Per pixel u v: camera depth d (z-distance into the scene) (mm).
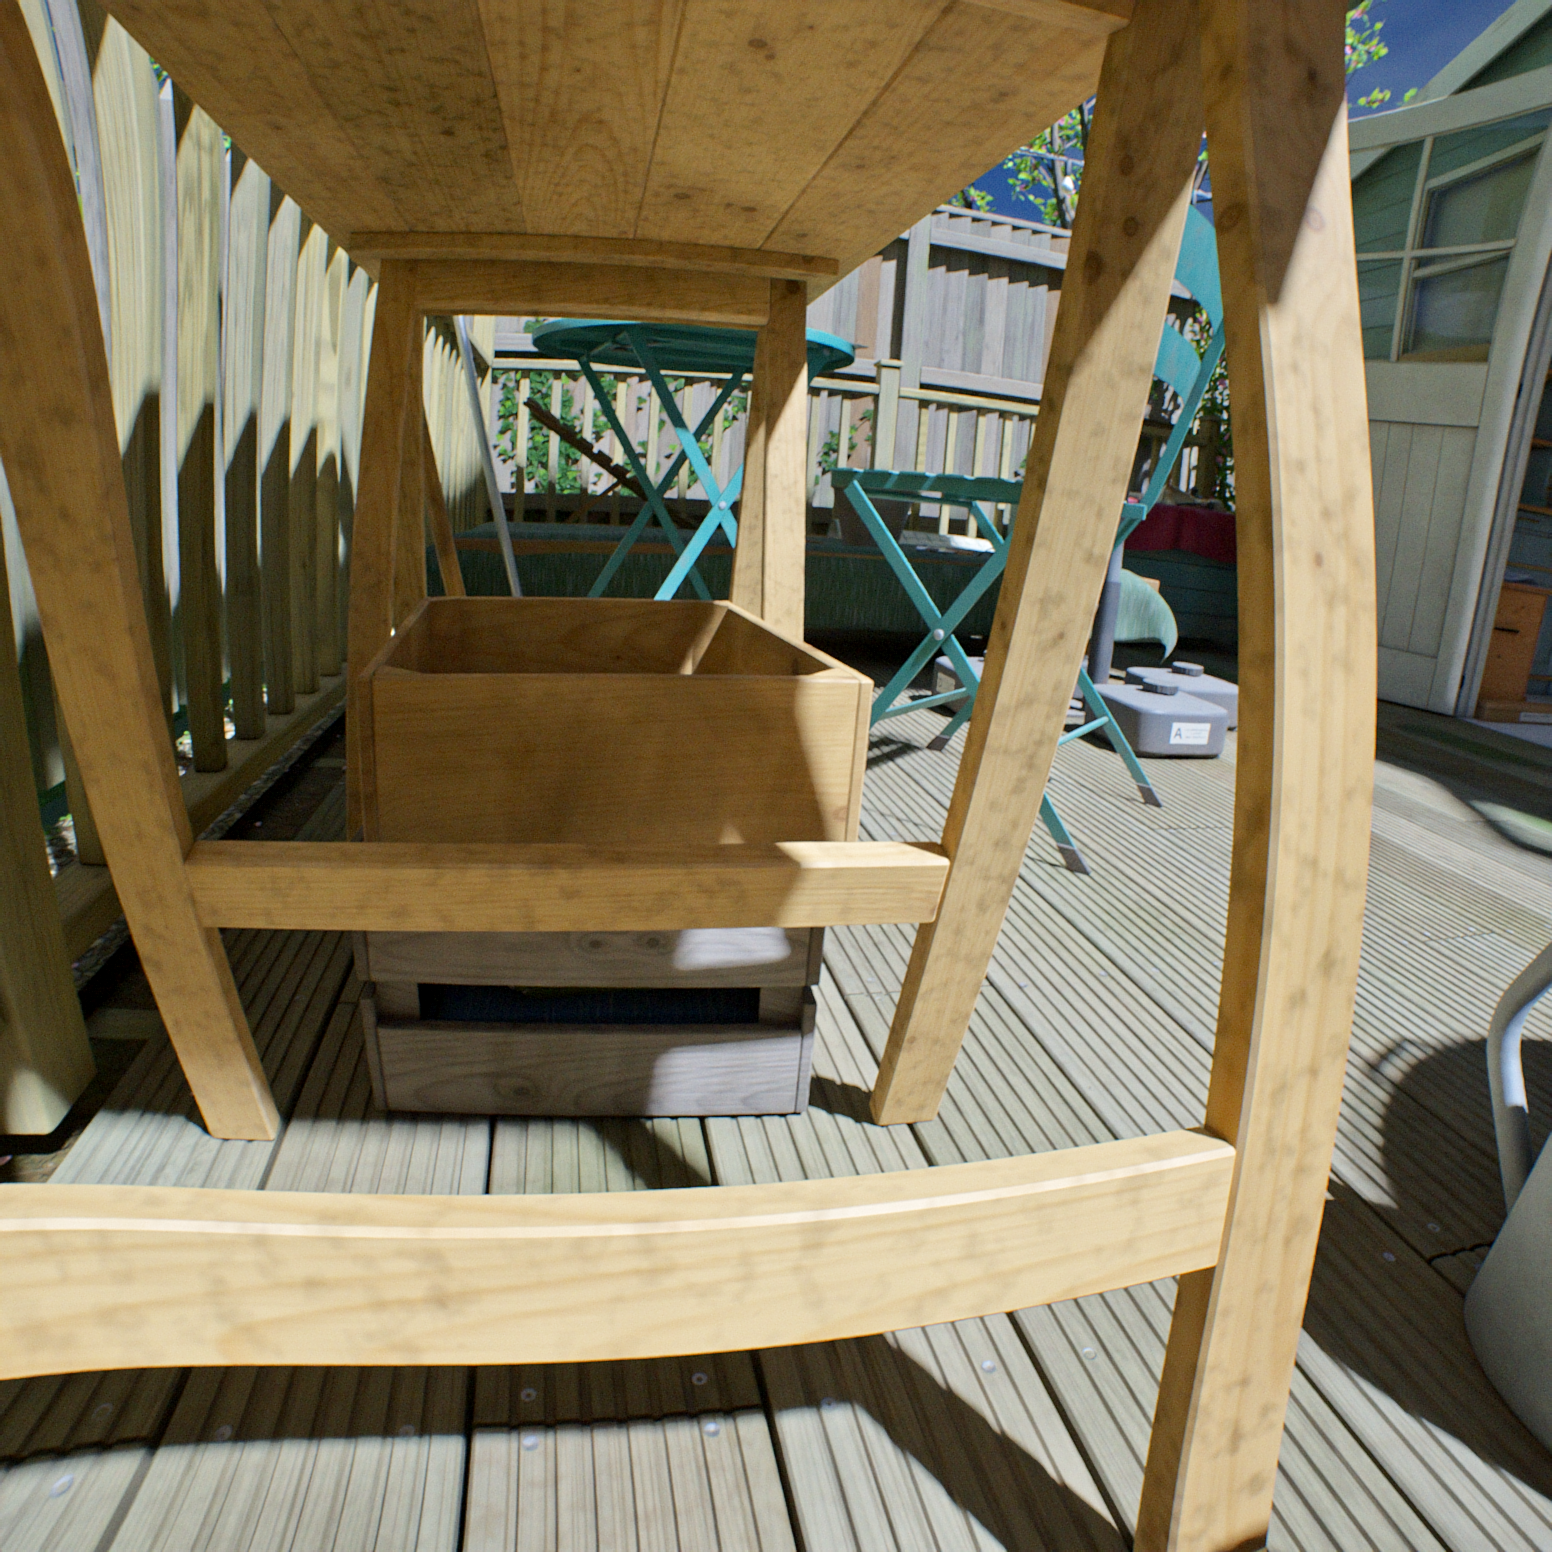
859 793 579
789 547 1029
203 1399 360
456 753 507
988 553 2828
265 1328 206
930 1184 251
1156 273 354
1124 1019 779
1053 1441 379
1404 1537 336
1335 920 264
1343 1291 464
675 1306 228
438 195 742
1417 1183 556
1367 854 266
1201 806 1425
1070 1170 256
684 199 764
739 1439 379
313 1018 688
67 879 614
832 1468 367
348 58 473
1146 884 1087
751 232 865
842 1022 758
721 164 669
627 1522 335
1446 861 1225
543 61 485
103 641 359
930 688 2202
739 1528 334
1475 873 1182
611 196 758
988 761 475
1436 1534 341
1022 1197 247
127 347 641
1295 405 252
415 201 756
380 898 456
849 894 505
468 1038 577
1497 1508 351
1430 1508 347
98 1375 364
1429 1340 431
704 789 552
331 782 1340
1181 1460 271
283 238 954
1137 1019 782
